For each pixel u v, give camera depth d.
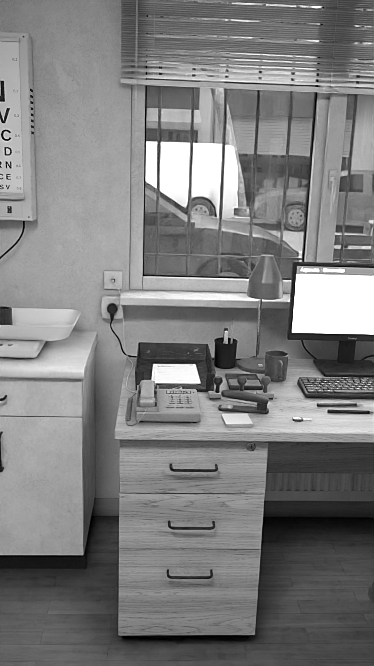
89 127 2.357
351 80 2.317
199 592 1.974
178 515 1.903
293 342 2.605
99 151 2.380
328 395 2.077
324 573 2.426
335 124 2.388
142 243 2.490
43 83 2.311
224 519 1.914
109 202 2.429
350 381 2.175
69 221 2.440
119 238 2.465
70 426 2.180
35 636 2.058
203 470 1.828
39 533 2.279
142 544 1.922
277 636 2.096
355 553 2.558
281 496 2.666
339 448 2.521
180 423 1.843
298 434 1.811
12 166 2.298
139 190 2.437
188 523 1.912
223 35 2.260
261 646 2.050
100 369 2.596
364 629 2.141
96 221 2.445
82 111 2.341
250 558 1.952
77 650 2.006
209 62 2.278
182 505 1.895
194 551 1.937
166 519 1.905
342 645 2.067
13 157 2.290
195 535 1.923
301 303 2.288
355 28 2.279
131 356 2.433
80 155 2.381
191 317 2.558
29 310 2.410
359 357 2.635
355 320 2.314
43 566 2.392
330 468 2.541
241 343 2.596
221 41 2.265
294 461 2.526
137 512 1.894
